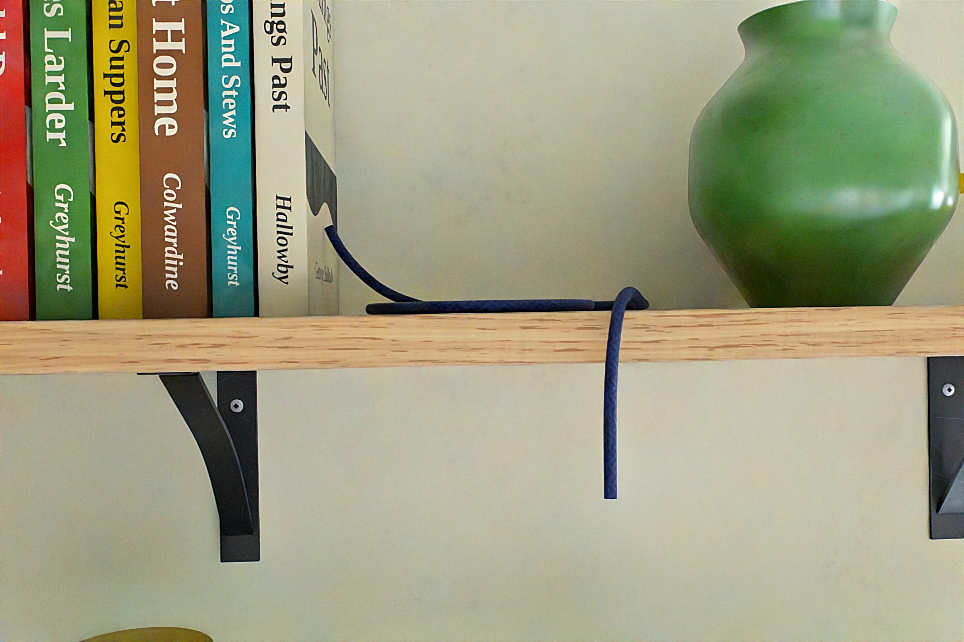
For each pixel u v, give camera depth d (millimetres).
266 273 430
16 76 416
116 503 586
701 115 499
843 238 450
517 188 599
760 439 610
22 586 583
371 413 595
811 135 443
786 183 448
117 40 426
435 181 596
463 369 598
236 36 425
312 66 465
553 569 602
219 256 425
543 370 601
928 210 451
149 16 419
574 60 601
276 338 392
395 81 594
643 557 606
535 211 600
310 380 593
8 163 416
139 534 587
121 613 587
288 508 592
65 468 584
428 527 598
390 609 596
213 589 590
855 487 613
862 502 614
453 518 598
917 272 615
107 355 388
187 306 421
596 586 604
